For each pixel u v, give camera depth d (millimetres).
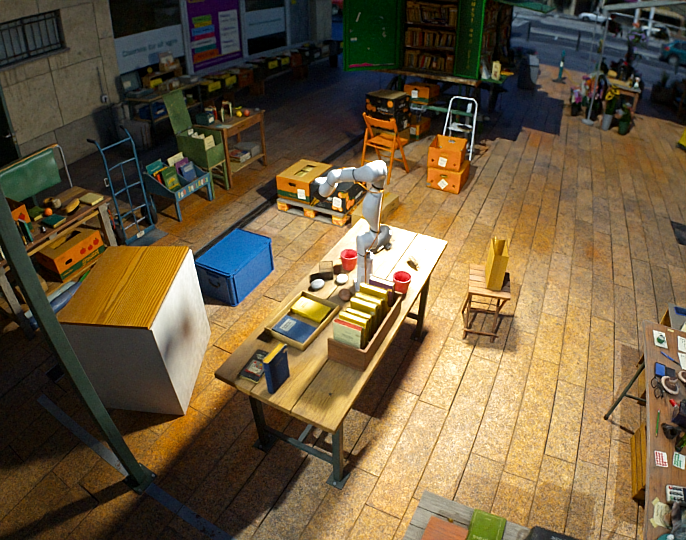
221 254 3569
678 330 2180
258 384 1944
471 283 3025
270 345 2145
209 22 8231
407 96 6026
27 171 3237
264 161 5776
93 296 2391
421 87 6027
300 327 2225
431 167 5158
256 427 2409
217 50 8713
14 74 4910
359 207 4450
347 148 6333
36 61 5145
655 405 1779
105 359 2369
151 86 6710
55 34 5303
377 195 2143
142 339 2257
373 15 5481
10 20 4721
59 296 3432
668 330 2185
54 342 1559
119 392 2548
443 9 5497
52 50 5401
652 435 1648
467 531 1432
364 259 2359
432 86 6416
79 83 5915
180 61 9769
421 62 5941
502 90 7726
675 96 9856
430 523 1468
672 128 8253
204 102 7753
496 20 6253
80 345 2311
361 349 2002
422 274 2612
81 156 6365
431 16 5606
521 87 9948
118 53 6608
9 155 4590
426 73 5845
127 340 2267
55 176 3511
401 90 6689
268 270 3861
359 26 5500
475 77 5606
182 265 2684
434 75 5759
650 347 2088
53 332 1546
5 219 1260
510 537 1483
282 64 8935
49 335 1530
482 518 1546
